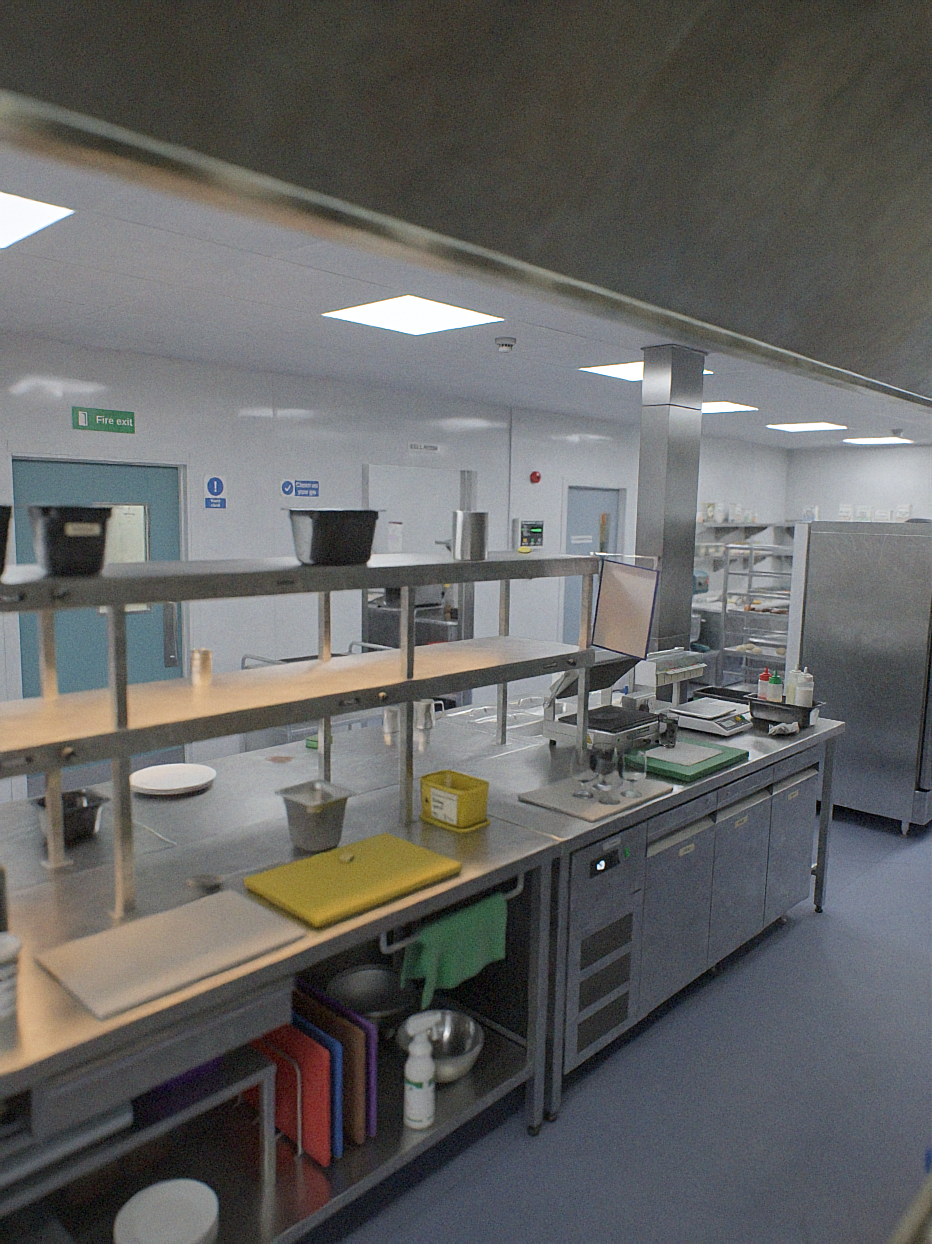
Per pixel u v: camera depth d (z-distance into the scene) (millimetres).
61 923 1938
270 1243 1911
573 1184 2408
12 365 4328
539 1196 2363
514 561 2811
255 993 1772
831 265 2003
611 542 8309
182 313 3745
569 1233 2243
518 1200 2348
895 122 1686
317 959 1884
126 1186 2059
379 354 4669
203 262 2941
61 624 4704
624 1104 2739
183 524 5118
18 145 946
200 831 2501
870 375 2639
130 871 1982
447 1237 2223
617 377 5298
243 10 950
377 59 1071
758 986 3441
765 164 1597
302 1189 2064
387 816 2655
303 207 1160
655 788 2938
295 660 5573
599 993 2758
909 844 4967
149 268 3029
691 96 1373
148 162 1006
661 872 2961
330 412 5736
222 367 5145
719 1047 3042
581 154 1359
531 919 2516
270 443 5435
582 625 3162
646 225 1571
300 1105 2150
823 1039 3099
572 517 7834
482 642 3269
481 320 3781
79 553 1878
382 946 2083
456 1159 2492
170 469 5059
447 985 2224
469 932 2267
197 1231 1865
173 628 5174
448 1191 2374
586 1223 2276
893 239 2046
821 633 5265
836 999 3358
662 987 3051
